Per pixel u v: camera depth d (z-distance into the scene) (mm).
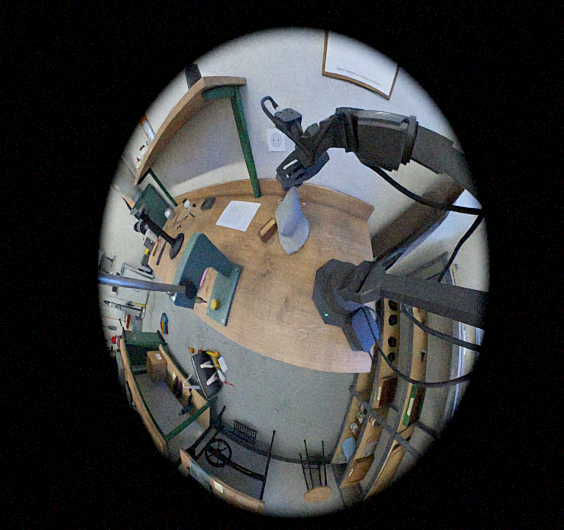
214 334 1051
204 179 435
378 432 341
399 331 664
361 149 61
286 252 377
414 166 157
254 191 462
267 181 433
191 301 179
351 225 440
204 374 715
